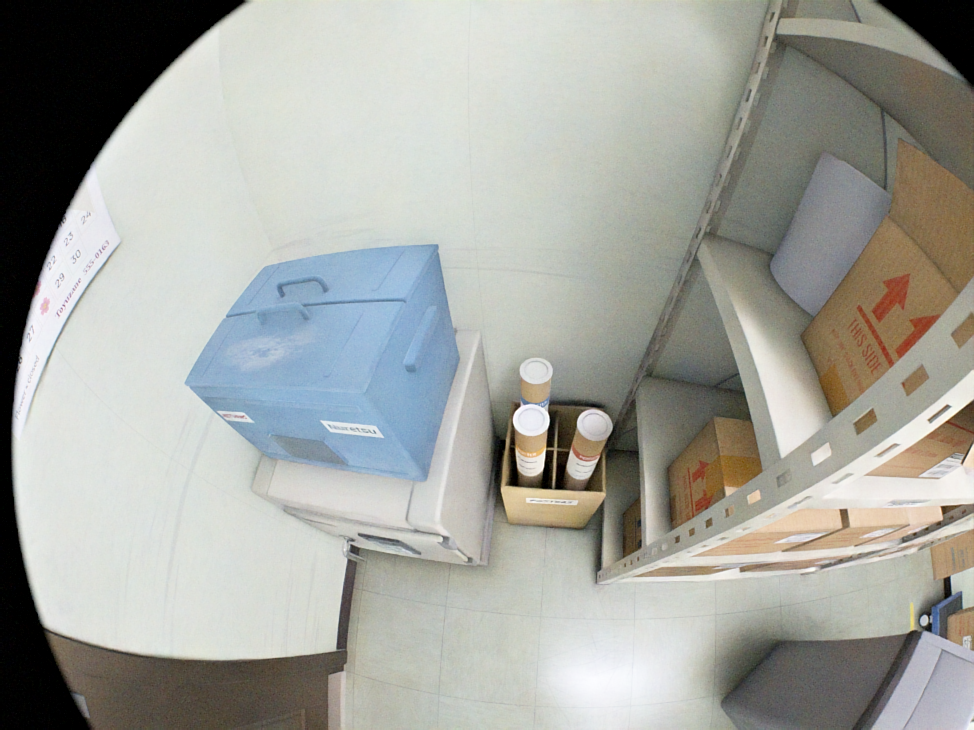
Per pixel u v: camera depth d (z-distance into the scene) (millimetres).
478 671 891
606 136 337
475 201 441
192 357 321
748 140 289
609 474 1131
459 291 616
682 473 614
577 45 206
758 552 606
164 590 243
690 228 462
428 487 524
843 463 186
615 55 217
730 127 287
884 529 477
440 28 162
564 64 235
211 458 397
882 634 965
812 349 329
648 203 432
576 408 915
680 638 984
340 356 309
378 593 961
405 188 405
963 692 184
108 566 127
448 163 374
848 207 239
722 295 384
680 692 896
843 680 521
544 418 638
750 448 492
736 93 233
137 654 130
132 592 167
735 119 265
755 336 336
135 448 212
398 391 382
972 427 157
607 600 1030
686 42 178
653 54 207
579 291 611
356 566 986
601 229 486
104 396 137
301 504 490
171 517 289
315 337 320
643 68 230
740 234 452
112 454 162
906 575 1101
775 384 306
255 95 143
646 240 496
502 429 1118
